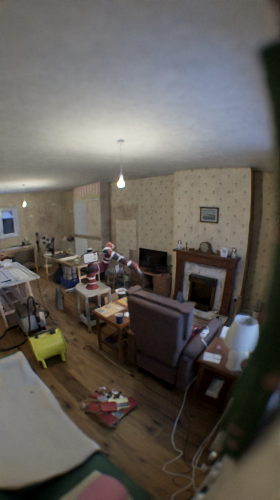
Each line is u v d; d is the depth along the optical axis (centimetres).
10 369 135.2
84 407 157.4
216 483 53.7
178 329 144.7
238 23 30.9
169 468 98.6
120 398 162.9
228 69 59.5
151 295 170.7
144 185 424.4
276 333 36.5
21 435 82.8
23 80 65.4
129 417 150.0
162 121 133.8
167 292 401.4
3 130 118.6
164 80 77.5
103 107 109.8
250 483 24.1
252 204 276.4
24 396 120.5
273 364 37.5
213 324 198.5
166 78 75.5
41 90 78.6
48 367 210.4
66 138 164.1
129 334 202.1
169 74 71.6
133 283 455.9
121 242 514.1
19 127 120.9
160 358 174.7
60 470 66.4
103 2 28.0
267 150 162.5
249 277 311.6
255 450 37.8
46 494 55.1
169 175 376.1
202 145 185.3
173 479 88.9
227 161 236.7
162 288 401.1
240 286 299.1
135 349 203.4
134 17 35.4
